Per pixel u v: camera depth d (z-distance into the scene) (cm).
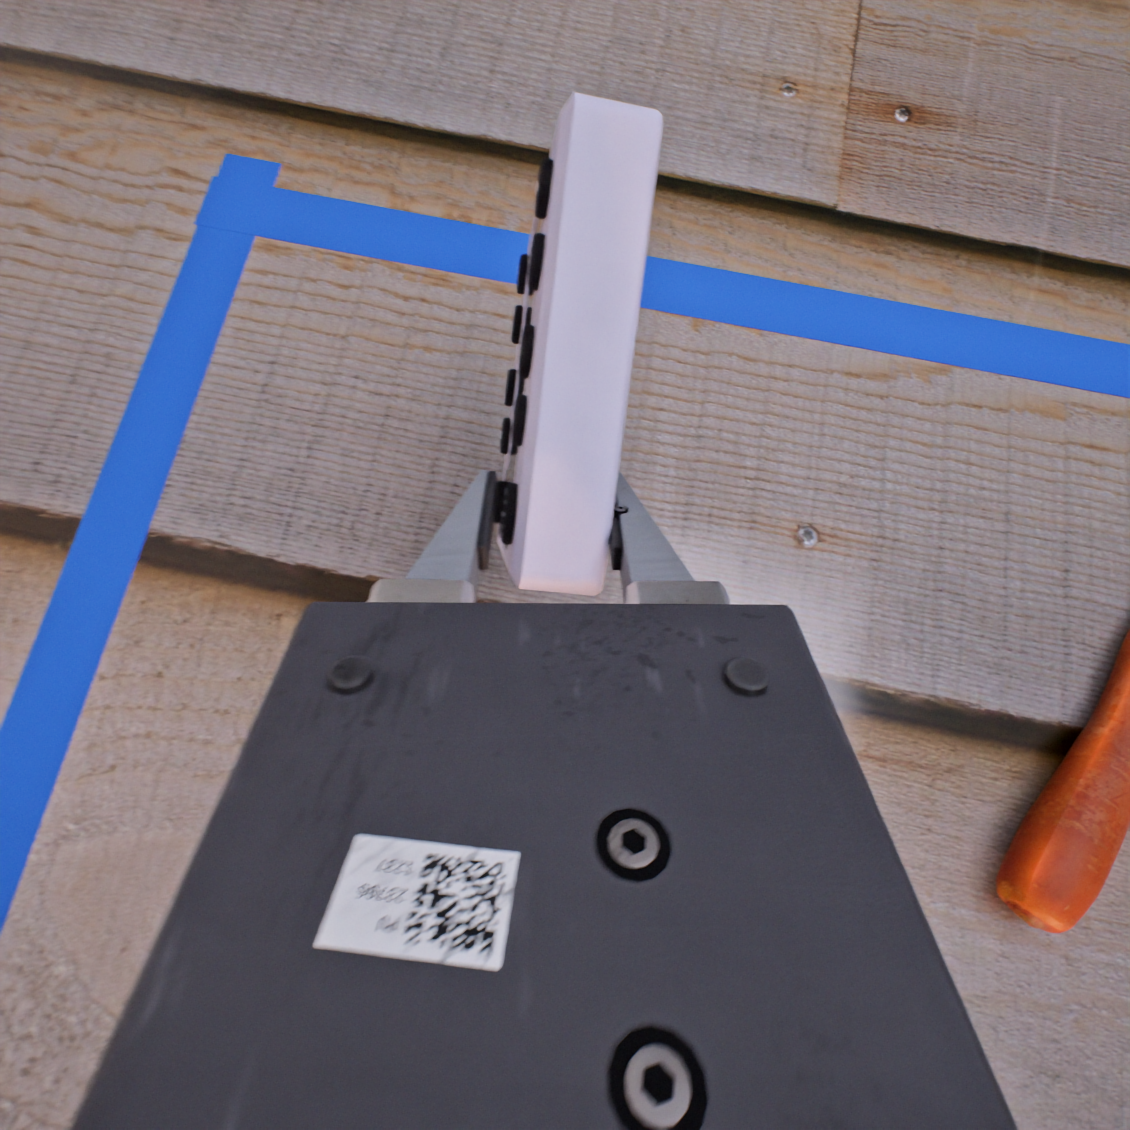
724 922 6.4
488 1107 5.2
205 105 31.6
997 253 30.8
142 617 25.6
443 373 28.5
